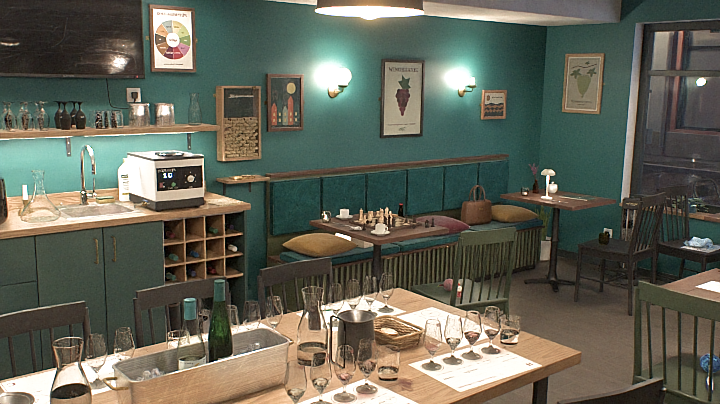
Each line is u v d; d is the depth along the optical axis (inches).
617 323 200.76
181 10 177.45
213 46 185.01
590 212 263.16
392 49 223.35
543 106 274.58
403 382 88.07
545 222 269.24
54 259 145.88
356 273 201.68
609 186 256.15
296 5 199.00
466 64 245.27
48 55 157.52
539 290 230.53
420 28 229.49
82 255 149.35
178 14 177.48
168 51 177.22
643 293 117.04
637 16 242.02
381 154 226.76
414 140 234.98
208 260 169.07
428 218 226.96
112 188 173.48
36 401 81.52
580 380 162.35
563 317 204.90
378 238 168.47
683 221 236.52
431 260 220.34
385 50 221.62
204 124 182.58
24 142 159.68
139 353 95.80
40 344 146.62
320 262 128.23
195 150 186.02
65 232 146.48
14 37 152.77
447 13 222.29
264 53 194.78
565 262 266.33
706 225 230.82
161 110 171.58
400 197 229.64
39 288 144.86
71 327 101.79
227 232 173.97
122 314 156.75
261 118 197.12
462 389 86.42
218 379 80.80
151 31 173.42
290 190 202.24
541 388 98.35
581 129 262.72
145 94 175.47
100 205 166.52
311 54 204.50
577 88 261.98
